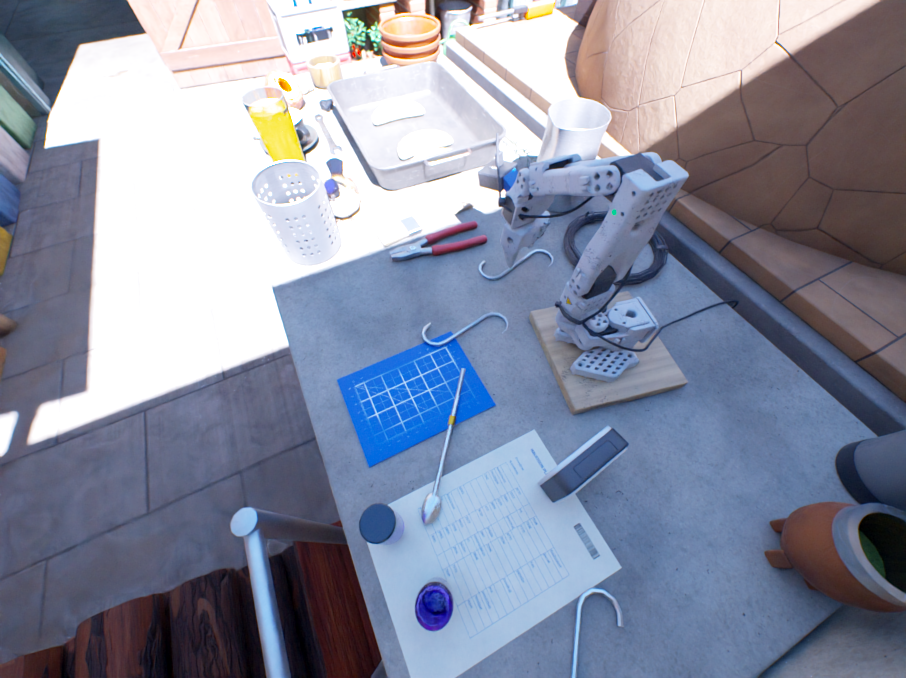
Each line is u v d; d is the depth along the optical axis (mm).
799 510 347
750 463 424
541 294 562
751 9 499
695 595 358
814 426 447
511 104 903
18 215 1977
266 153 774
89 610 1044
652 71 626
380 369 492
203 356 1488
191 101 2626
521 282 575
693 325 528
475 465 426
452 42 1070
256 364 1468
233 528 438
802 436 440
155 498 1202
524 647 338
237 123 840
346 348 513
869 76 443
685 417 455
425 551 380
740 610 351
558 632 344
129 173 2168
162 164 2213
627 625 346
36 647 1002
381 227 647
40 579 1084
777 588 360
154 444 1298
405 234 622
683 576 366
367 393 474
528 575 368
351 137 804
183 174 2157
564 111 600
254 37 2610
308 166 532
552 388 477
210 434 1315
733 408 460
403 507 403
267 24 2575
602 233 329
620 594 359
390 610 354
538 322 512
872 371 478
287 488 1215
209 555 1113
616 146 721
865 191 492
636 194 282
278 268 597
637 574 368
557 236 630
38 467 1260
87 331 1562
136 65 2953
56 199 2044
